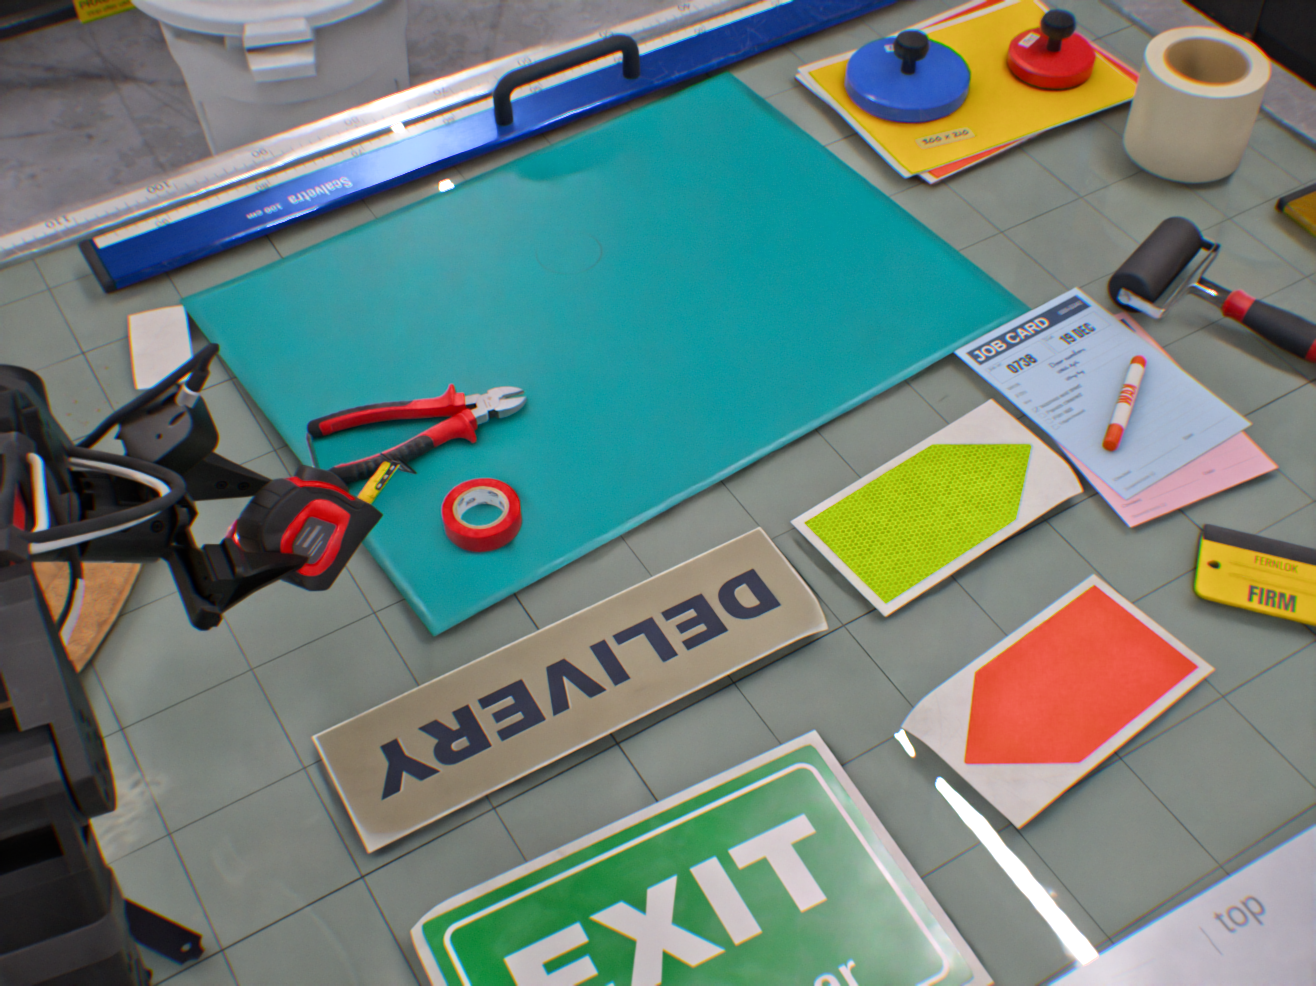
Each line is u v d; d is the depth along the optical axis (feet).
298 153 5.136
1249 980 3.280
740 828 3.506
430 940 3.307
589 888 3.398
